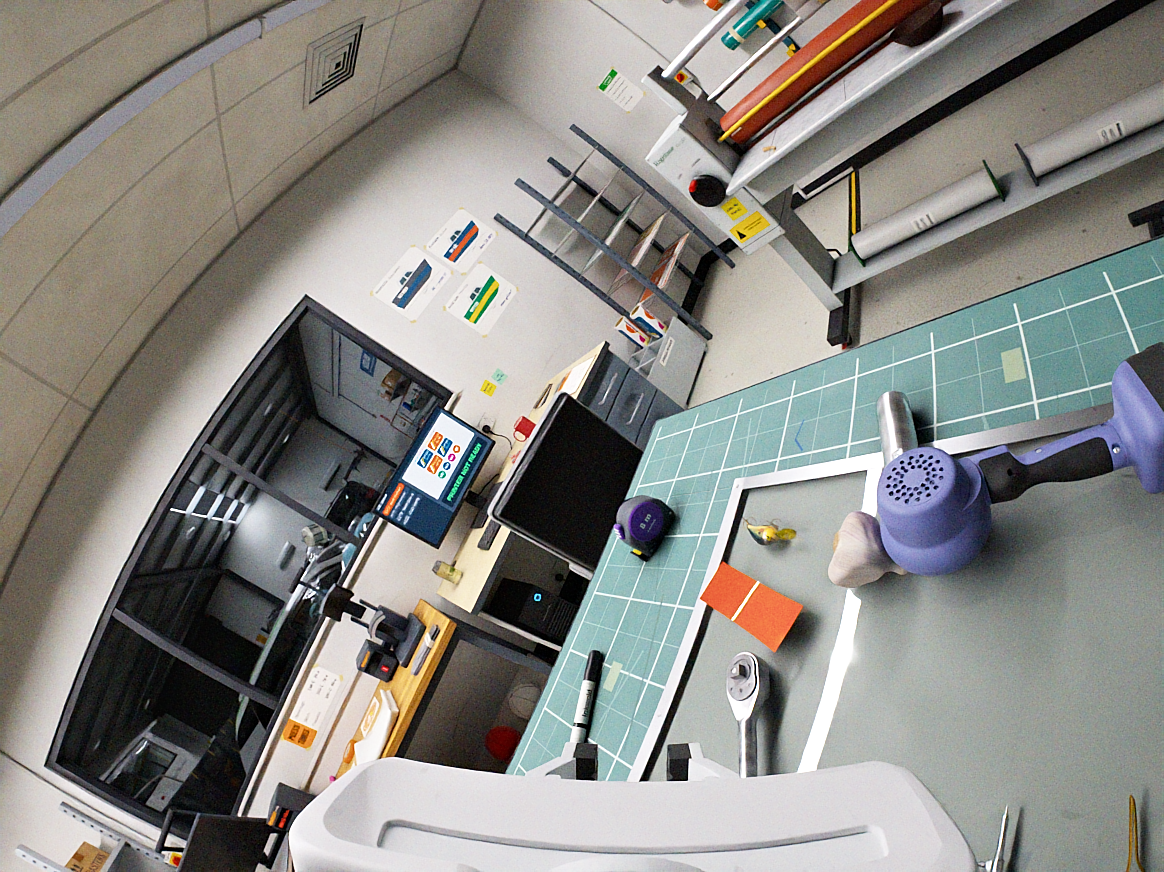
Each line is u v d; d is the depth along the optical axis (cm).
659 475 75.6
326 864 7.4
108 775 383.0
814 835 9.3
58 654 118.2
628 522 62.8
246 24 95.9
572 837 10.4
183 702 1080.9
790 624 37.7
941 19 64.5
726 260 322.4
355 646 193.2
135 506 152.5
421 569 216.6
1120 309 22.6
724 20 107.9
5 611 106.7
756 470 56.2
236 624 1244.0
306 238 212.3
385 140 243.9
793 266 170.6
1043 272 104.4
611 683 55.5
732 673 38.0
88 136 70.4
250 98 130.1
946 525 25.0
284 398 1161.5
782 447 54.3
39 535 123.5
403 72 224.9
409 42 201.5
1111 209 83.2
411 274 239.9
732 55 213.8
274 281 201.1
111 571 141.1
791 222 166.7
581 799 12.3
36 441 112.4
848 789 11.0
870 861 7.6
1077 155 78.8
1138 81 74.1
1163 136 54.2
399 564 211.7
